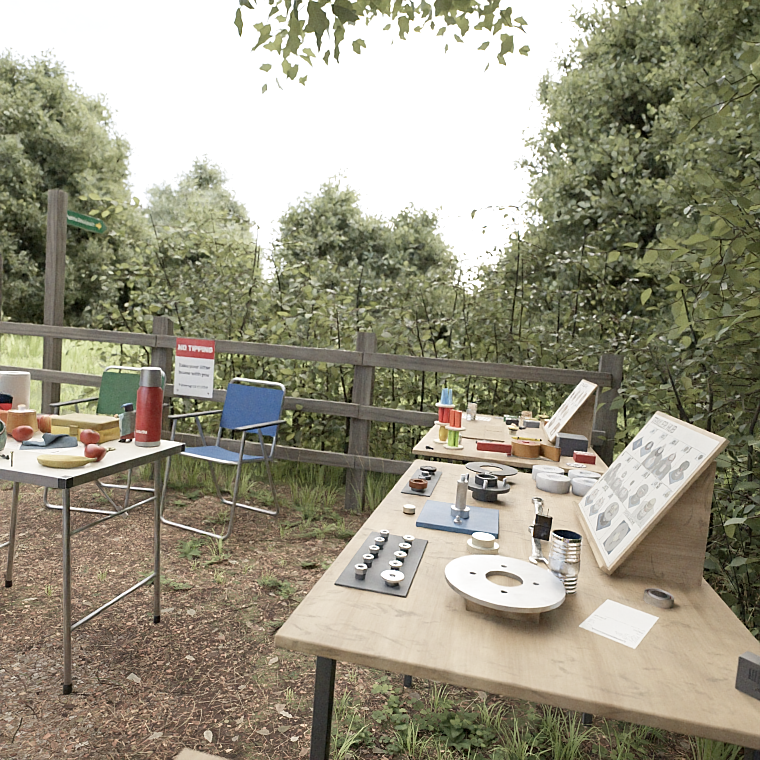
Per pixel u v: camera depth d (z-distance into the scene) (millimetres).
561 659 732
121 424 2056
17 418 2007
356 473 3666
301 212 19374
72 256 20320
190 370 3853
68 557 1664
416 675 696
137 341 3940
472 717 1663
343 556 1016
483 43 5556
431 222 19591
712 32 8896
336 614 803
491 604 797
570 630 810
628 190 13639
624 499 1164
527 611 791
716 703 663
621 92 14486
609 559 1027
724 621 877
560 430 2382
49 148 17830
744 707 660
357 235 19606
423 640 752
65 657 1678
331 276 19140
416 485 1470
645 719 637
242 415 3464
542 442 2458
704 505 999
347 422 4224
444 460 4944
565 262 3743
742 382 2297
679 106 9700
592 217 16477
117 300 21825
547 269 17202
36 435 2072
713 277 2476
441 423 2214
